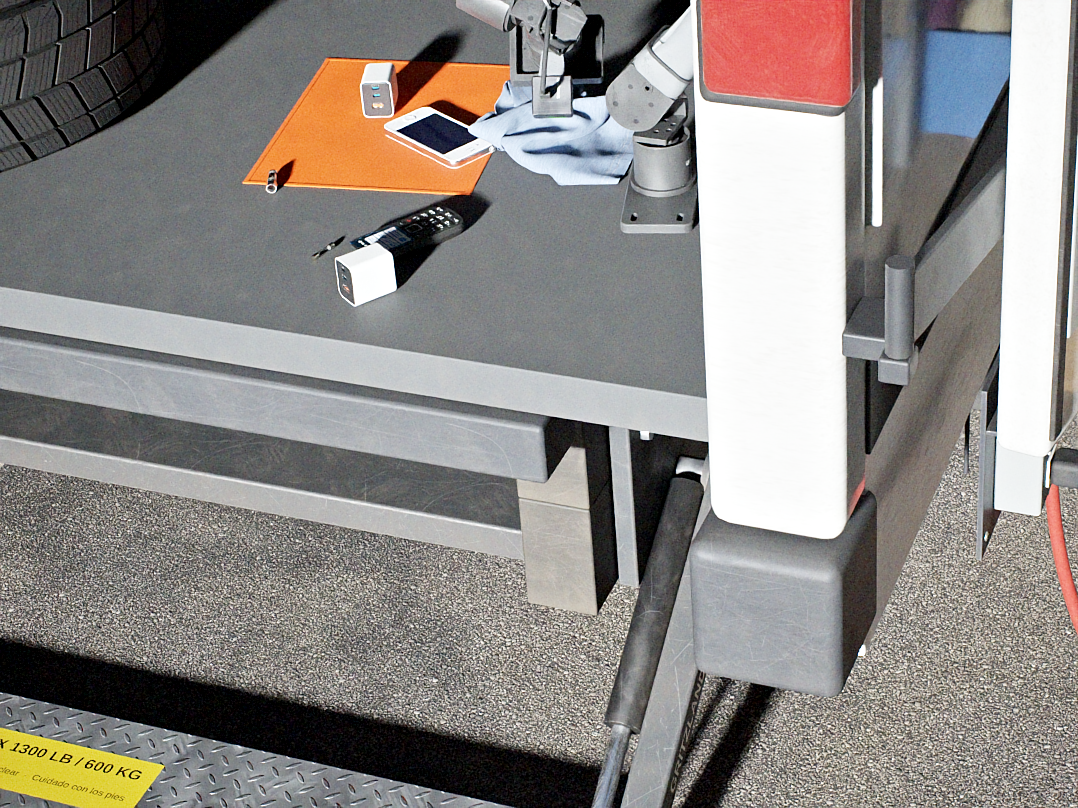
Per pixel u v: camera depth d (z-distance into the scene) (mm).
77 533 3283
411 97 2893
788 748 2835
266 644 3060
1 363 2630
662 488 2708
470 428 2432
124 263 2620
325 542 3227
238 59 3014
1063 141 2102
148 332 2553
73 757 2860
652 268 2533
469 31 3033
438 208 2634
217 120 2882
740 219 2066
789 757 2822
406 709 2939
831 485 2185
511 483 2862
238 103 2915
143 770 2833
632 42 2974
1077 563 3077
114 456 2968
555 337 2437
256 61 3006
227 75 2979
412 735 2900
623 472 2601
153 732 2887
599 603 2644
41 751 2873
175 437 2991
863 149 2070
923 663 2941
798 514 2213
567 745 2866
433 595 3117
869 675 2930
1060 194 2130
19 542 3276
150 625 3108
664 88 2562
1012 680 2904
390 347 2444
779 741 2846
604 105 2764
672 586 2674
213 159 2802
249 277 2577
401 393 2467
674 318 2451
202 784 2806
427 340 2450
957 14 2288
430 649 3029
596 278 2525
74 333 2593
